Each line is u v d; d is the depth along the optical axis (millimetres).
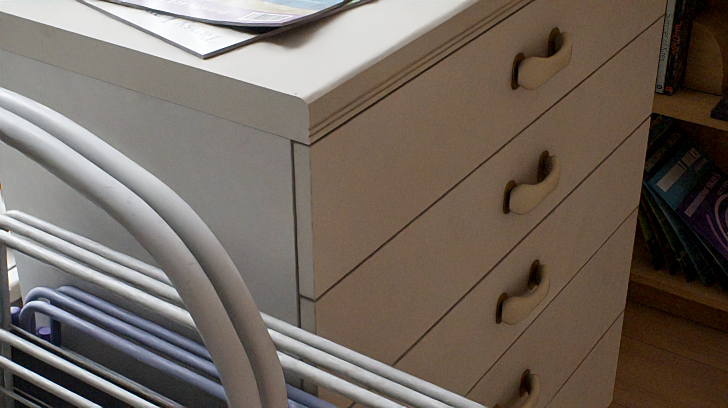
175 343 1029
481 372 1279
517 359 1367
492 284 1232
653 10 1430
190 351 1021
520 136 1183
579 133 1329
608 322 1653
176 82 898
